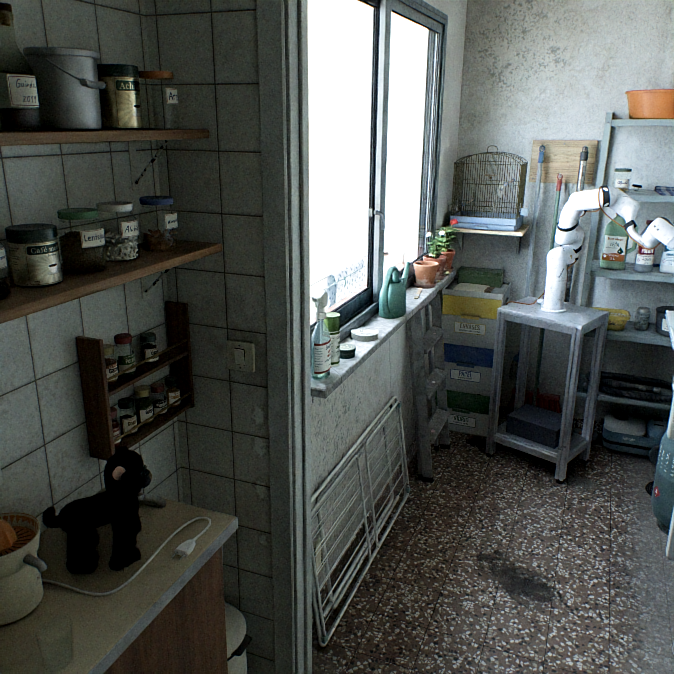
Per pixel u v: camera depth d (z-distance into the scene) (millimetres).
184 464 1937
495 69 3518
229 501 1911
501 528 2972
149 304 1713
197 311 1760
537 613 2469
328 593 2395
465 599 2535
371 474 2760
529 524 3003
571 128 3461
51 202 1373
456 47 3394
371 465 2904
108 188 1522
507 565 2728
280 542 1864
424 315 3482
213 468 1898
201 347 1790
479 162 3683
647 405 3426
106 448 1541
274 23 1443
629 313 3452
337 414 2412
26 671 1097
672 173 3348
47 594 1270
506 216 3661
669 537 2776
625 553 2813
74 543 1310
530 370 3912
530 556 2785
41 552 1390
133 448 1726
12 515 1262
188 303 1764
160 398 1808
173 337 1788
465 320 3643
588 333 3433
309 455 1866
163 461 1859
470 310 3613
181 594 1403
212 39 1522
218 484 1908
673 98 2983
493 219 3473
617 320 3420
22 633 1176
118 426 1575
